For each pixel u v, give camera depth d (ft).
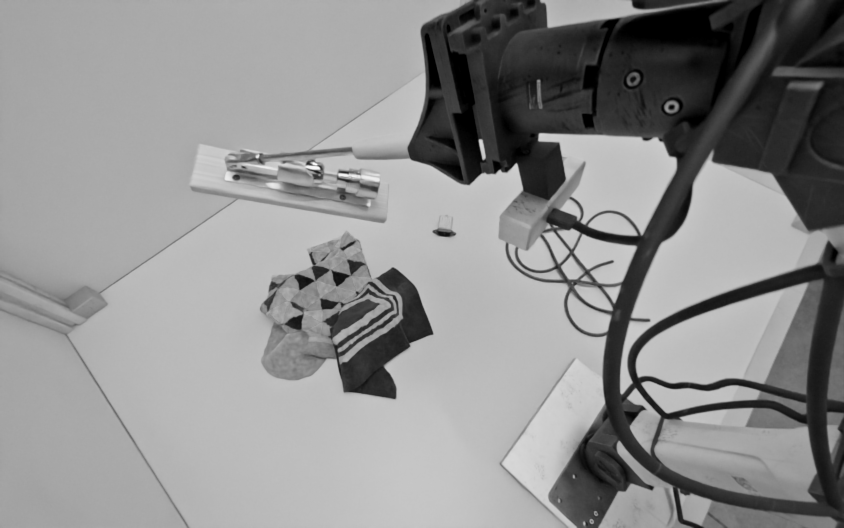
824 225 0.464
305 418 1.938
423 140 0.931
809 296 5.465
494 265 2.382
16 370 1.602
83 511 1.313
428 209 2.618
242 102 2.292
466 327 2.175
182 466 1.835
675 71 0.508
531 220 0.811
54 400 1.650
